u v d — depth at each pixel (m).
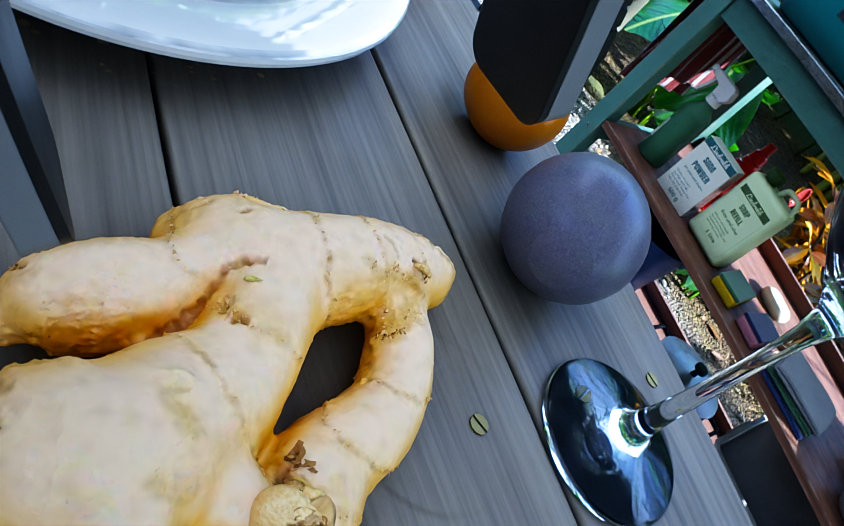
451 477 0.192
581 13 0.086
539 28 0.095
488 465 0.203
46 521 0.093
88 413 0.101
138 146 0.193
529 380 0.237
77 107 0.187
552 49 0.094
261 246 0.158
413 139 0.282
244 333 0.140
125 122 0.195
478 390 0.219
